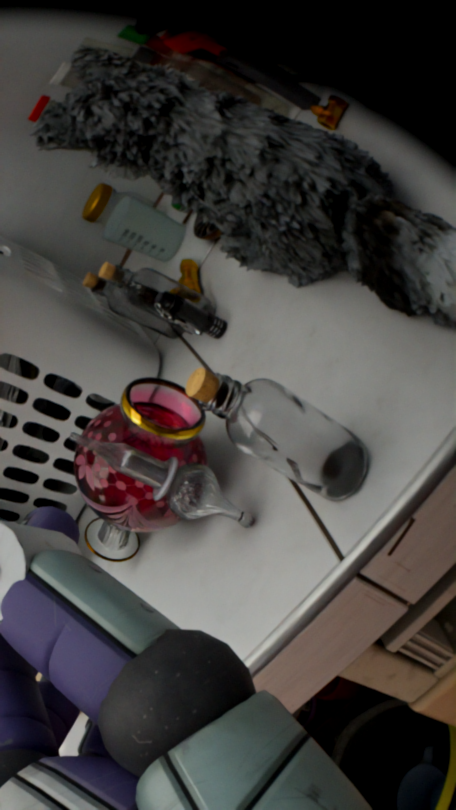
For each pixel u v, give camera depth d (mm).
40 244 608
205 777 63
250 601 316
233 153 197
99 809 72
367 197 160
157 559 429
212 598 353
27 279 409
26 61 361
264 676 311
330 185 173
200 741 65
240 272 362
